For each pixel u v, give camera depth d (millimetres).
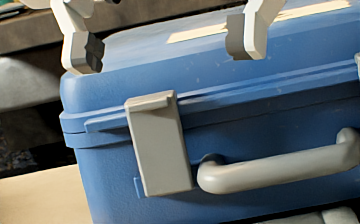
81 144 568
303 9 618
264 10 389
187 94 553
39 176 832
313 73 541
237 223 587
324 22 545
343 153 512
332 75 530
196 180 555
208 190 530
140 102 530
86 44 421
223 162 560
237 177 520
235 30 387
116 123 550
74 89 564
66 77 572
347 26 538
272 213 573
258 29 388
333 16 556
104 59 597
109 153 570
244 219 592
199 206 574
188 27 668
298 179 520
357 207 585
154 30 700
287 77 543
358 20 537
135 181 559
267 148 560
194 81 553
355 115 549
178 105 544
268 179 519
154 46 605
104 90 560
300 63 544
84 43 421
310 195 565
